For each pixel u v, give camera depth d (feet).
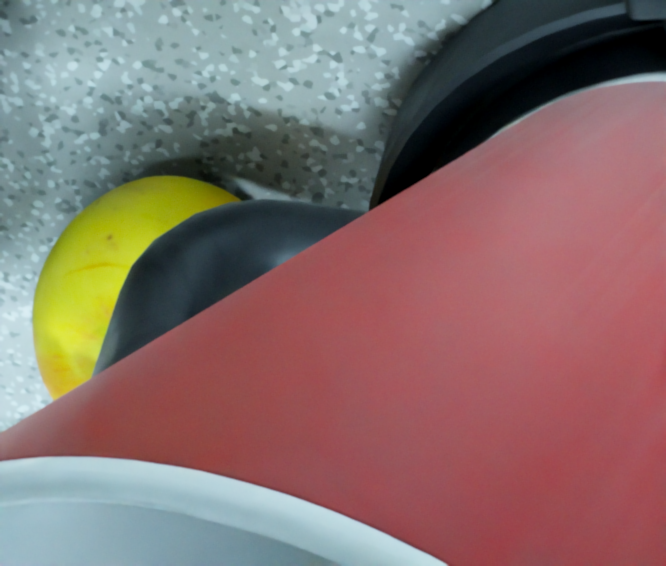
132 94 1.490
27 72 1.497
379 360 0.383
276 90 1.454
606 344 0.405
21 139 1.555
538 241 0.453
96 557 0.521
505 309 0.412
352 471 0.337
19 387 1.808
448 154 1.358
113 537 0.525
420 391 0.370
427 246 0.453
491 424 0.362
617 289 0.432
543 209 0.475
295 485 0.330
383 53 1.404
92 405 0.384
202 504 0.332
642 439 0.375
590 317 0.415
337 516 0.323
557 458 0.357
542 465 0.353
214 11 1.409
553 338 0.402
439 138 1.380
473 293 0.419
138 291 1.199
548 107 0.618
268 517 0.326
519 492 0.343
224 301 0.463
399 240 0.463
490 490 0.340
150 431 0.355
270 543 0.599
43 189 1.594
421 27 1.378
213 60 1.446
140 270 1.215
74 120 1.526
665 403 0.391
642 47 1.252
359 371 0.377
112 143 1.536
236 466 0.336
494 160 0.535
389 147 1.392
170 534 0.553
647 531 0.348
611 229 0.465
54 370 1.446
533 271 0.434
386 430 0.353
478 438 0.356
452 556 0.318
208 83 1.464
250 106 1.473
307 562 0.613
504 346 0.394
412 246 0.455
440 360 0.384
